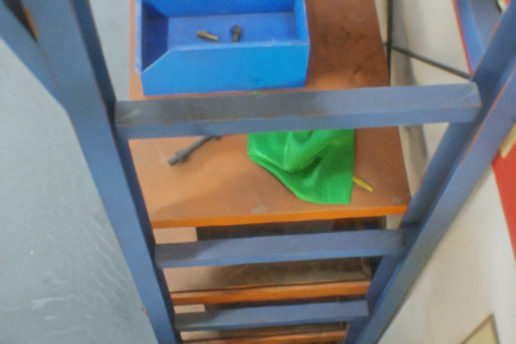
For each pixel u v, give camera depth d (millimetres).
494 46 964
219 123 976
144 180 1428
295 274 1844
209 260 1429
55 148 3200
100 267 2962
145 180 1428
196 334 2244
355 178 1423
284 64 1452
